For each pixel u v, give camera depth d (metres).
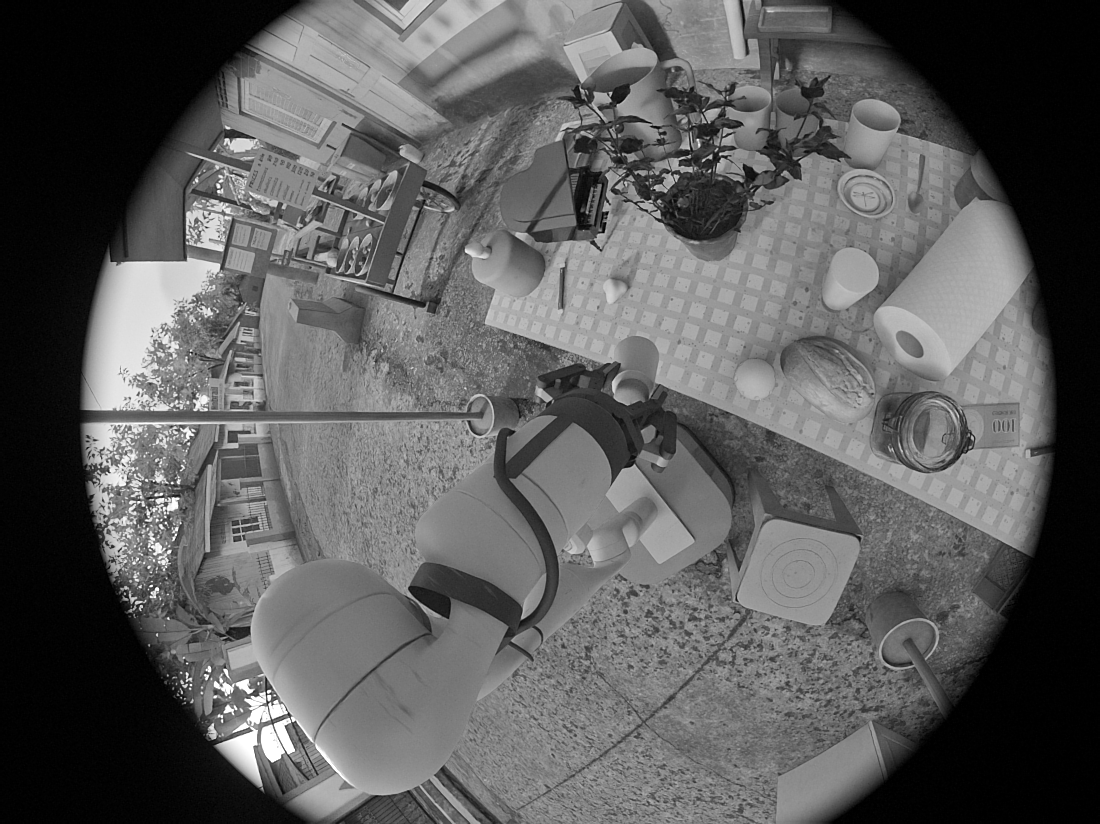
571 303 0.574
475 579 0.105
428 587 0.100
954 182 0.189
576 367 0.292
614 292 0.504
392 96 1.695
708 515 0.808
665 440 0.235
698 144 0.400
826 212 0.322
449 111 1.847
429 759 0.057
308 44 0.946
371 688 0.063
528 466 0.156
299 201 0.881
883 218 0.272
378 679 0.067
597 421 0.196
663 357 0.479
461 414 1.352
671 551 0.853
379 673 0.069
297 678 0.057
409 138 2.399
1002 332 0.179
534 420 0.197
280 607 0.070
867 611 0.690
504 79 1.414
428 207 1.961
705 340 0.442
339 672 0.063
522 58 1.200
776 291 0.379
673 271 0.466
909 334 0.247
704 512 0.815
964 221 0.155
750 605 0.613
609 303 0.525
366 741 0.050
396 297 1.723
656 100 0.330
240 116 1.561
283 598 0.072
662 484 0.888
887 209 0.254
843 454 0.328
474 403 1.509
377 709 0.059
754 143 0.352
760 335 0.396
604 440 0.190
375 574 0.119
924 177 0.218
